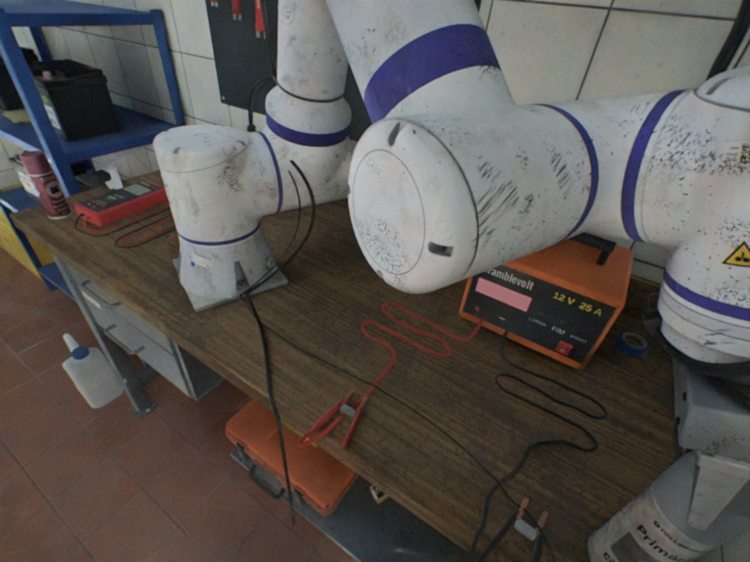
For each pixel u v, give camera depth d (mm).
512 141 197
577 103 255
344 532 1078
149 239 913
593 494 506
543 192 205
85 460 1349
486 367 671
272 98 658
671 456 558
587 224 257
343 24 235
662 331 277
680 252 237
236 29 1030
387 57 214
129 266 830
